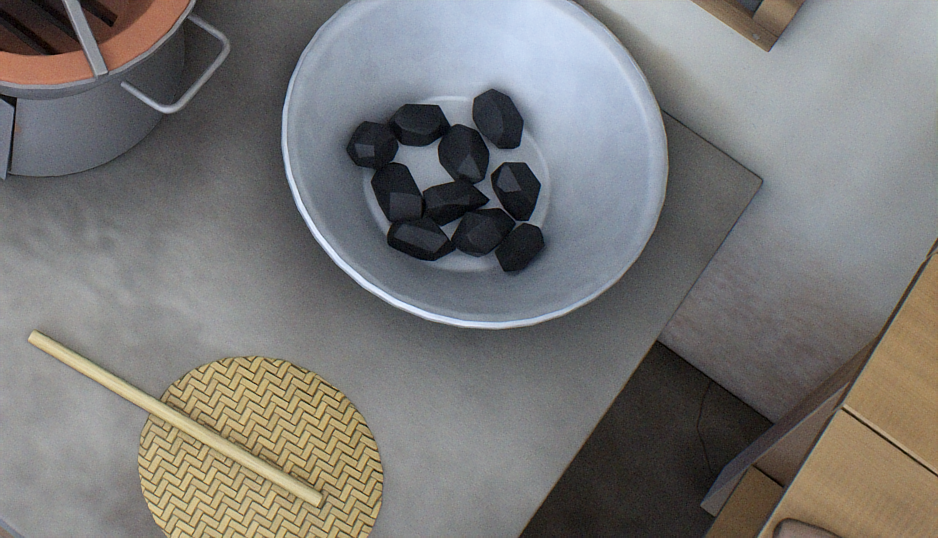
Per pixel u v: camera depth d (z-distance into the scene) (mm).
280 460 1728
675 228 1854
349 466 1728
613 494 2188
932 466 1362
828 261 1910
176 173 1860
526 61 1875
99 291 1801
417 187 1829
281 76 1913
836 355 2030
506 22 1869
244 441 1735
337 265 1823
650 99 1806
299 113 1788
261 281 1812
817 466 1360
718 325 2155
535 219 1849
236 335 1786
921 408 1383
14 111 1776
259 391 1758
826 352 2039
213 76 1910
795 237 1920
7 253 1815
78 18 1665
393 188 1822
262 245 1829
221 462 1725
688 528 2171
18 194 1843
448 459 1739
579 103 1852
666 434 2224
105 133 1826
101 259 1816
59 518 1699
